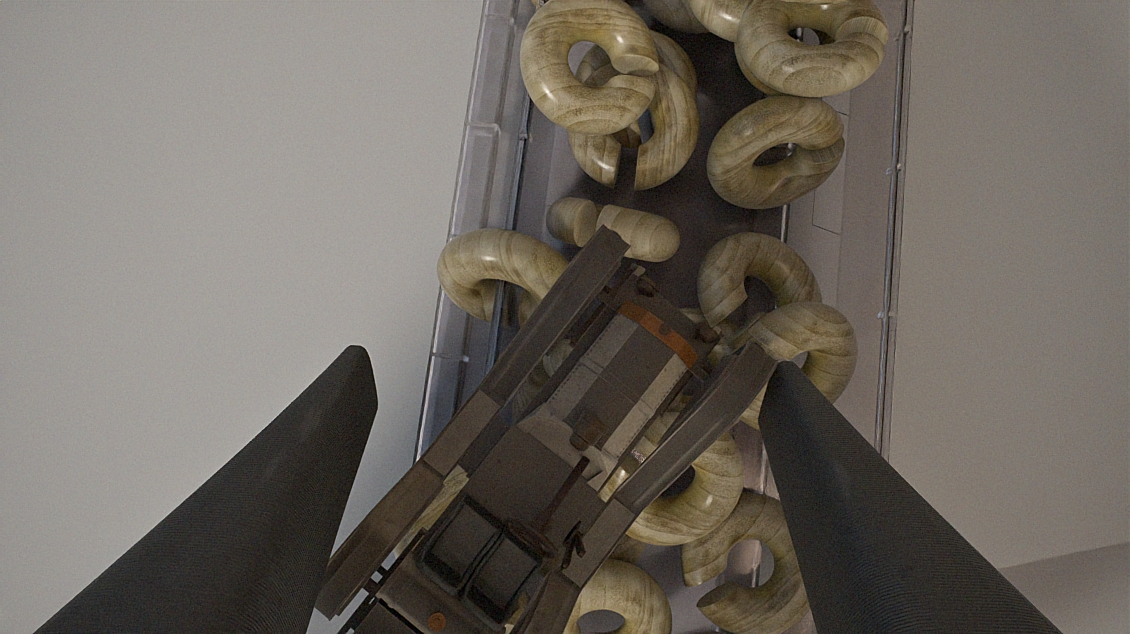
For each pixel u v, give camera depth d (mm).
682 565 177
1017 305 202
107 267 228
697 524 166
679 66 192
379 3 234
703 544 173
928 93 214
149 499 215
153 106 235
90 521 216
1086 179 206
